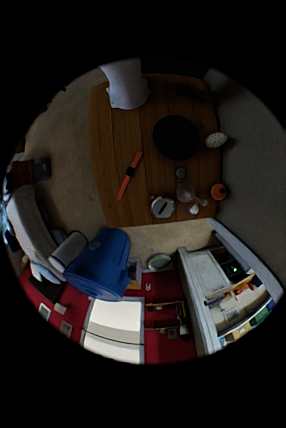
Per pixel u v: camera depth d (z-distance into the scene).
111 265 0.746
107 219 0.421
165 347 0.372
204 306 0.584
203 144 0.304
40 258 0.772
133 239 1.391
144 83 0.139
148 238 1.392
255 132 0.123
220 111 0.213
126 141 0.295
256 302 0.475
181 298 1.082
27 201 0.630
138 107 0.237
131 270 1.577
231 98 0.119
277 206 0.119
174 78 0.158
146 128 0.278
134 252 1.509
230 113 0.174
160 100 0.225
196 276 0.961
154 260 1.513
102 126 0.258
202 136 0.290
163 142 0.301
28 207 0.653
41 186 0.936
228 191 0.336
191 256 1.378
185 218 0.435
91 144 0.284
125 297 1.146
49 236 1.064
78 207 1.145
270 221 0.145
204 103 0.219
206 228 1.374
